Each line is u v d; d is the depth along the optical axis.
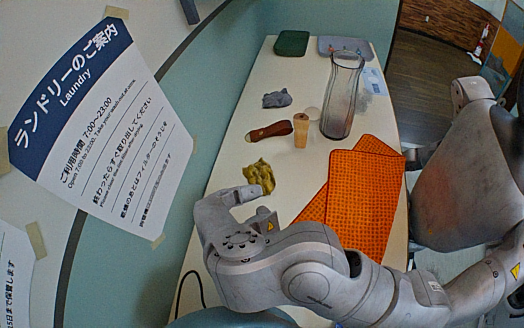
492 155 0.148
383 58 0.771
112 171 0.223
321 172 0.446
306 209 0.408
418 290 0.126
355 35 0.725
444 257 0.912
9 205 0.084
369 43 0.693
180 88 0.345
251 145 0.510
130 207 0.258
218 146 0.538
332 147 0.474
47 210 0.131
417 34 2.270
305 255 0.119
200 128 0.437
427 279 0.133
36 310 0.084
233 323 0.138
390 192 0.383
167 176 0.341
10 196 0.086
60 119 0.140
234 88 0.589
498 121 0.142
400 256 0.325
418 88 1.661
